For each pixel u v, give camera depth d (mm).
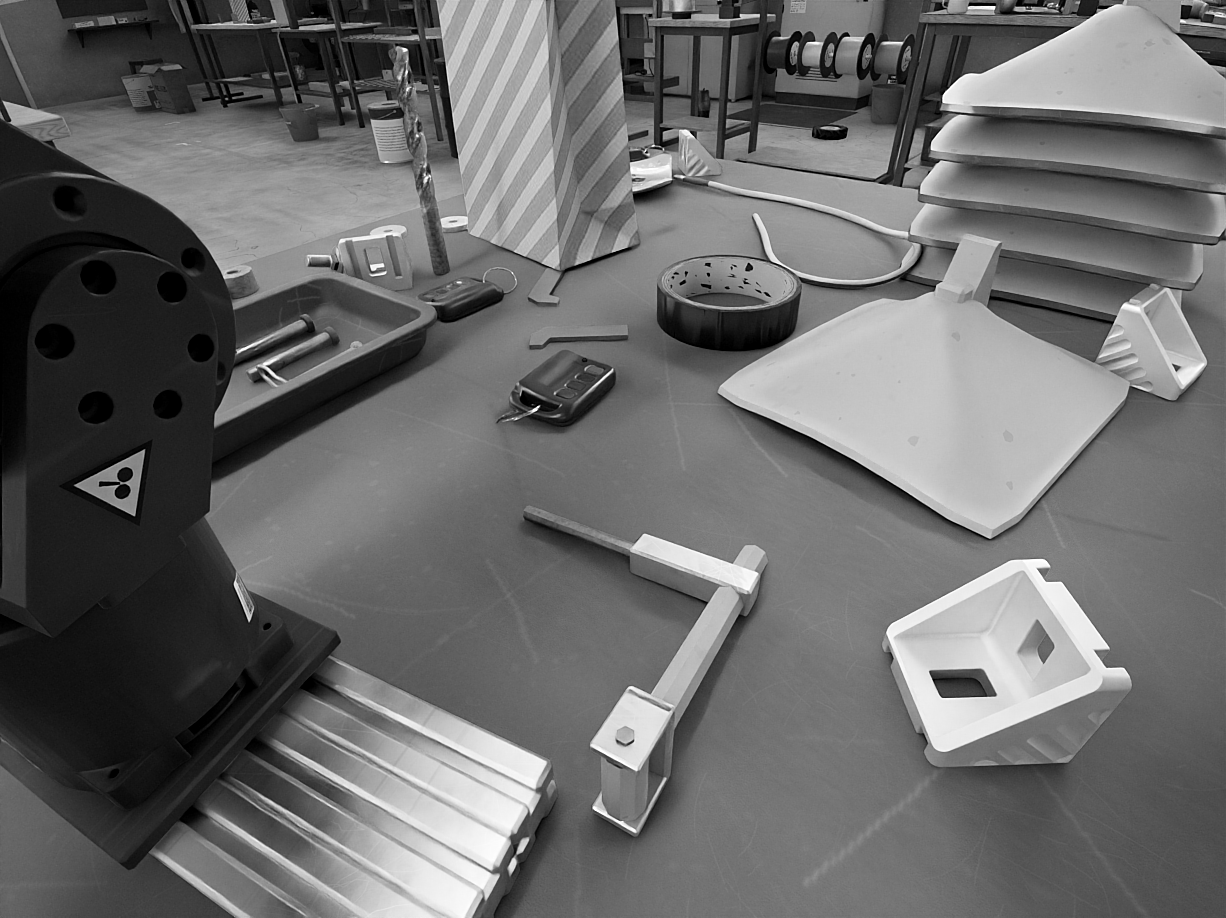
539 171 444
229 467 297
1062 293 396
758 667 203
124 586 123
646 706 161
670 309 376
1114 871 153
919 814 166
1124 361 325
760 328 362
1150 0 344
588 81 434
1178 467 273
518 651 211
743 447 296
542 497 273
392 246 444
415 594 232
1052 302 394
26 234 104
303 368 367
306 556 249
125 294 113
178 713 150
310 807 153
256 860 147
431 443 307
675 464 288
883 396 283
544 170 439
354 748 165
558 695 198
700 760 180
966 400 269
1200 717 183
